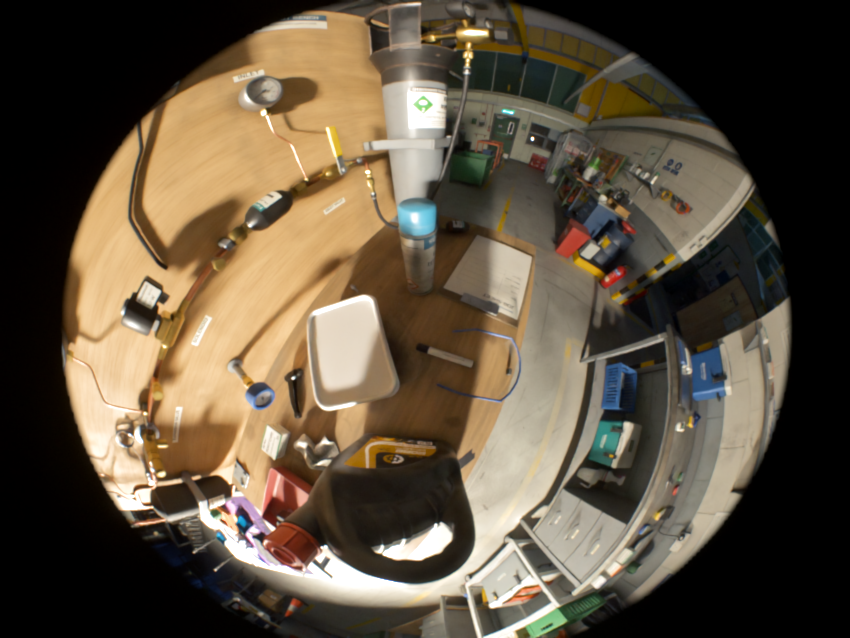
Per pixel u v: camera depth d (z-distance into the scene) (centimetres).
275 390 31.5
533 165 422.0
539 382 116.3
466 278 43.6
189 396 11.2
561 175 291.7
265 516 13.7
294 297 31.6
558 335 132.3
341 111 12.0
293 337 37.2
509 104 206.6
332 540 5.2
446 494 14.2
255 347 25.5
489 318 39.4
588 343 128.7
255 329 24.5
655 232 71.8
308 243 28.5
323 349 28.7
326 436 28.3
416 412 31.2
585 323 137.6
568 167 270.1
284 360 34.7
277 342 31.1
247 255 17.6
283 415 29.3
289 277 28.2
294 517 6.0
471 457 27.2
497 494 81.2
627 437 51.2
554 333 133.1
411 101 12.2
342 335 29.8
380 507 10.3
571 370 119.0
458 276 43.9
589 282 161.4
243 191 11.1
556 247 178.2
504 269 45.4
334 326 30.5
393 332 37.9
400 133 19.7
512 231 191.8
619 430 58.7
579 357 123.4
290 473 22.5
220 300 15.8
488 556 49.3
